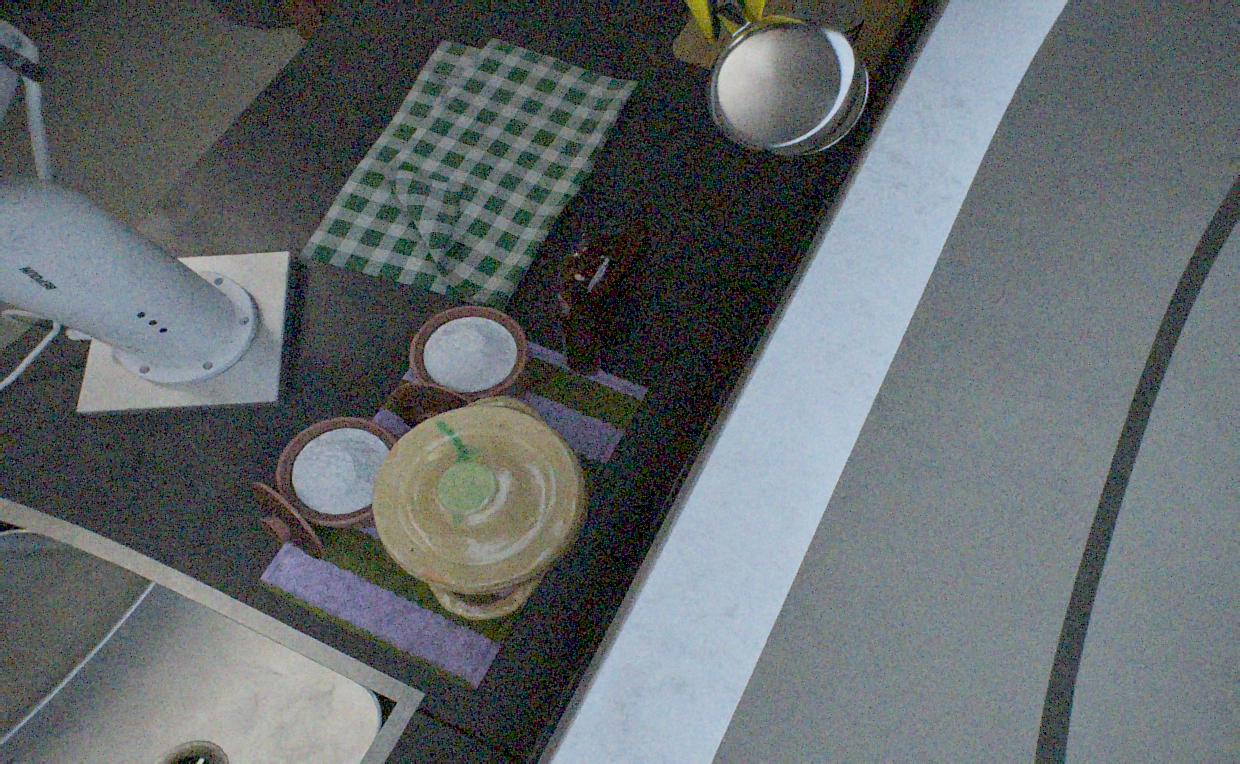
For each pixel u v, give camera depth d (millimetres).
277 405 616
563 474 397
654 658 204
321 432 541
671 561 214
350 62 754
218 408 611
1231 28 281
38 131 455
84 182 1763
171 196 694
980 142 269
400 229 678
